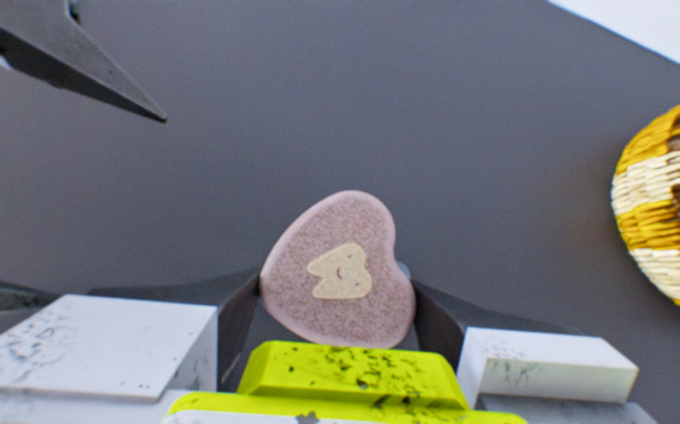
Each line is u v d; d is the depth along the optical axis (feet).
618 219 0.890
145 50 0.881
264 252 0.766
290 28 0.962
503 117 0.965
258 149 0.839
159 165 0.795
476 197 0.877
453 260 0.818
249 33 0.939
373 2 1.031
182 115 0.840
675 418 0.774
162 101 0.845
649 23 1.063
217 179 0.803
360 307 0.406
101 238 0.731
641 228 0.800
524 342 0.262
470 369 0.262
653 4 1.016
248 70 0.903
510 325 0.299
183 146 0.817
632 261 0.880
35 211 0.730
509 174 0.911
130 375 0.188
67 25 0.375
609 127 1.004
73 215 0.738
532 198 0.898
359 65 0.955
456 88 0.974
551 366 0.242
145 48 0.883
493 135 0.942
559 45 1.078
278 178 0.823
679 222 0.722
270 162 0.833
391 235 0.432
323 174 0.842
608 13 1.090
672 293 0.795
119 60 0.863
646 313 0.842
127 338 0.217
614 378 0.247
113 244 0.731
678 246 0.728
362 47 0.975
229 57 0.908
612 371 0.245
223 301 0.286
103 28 0.885
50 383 0.177
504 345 0.255
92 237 0.729
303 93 0.904
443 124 0.932
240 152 0.831
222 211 0.782
